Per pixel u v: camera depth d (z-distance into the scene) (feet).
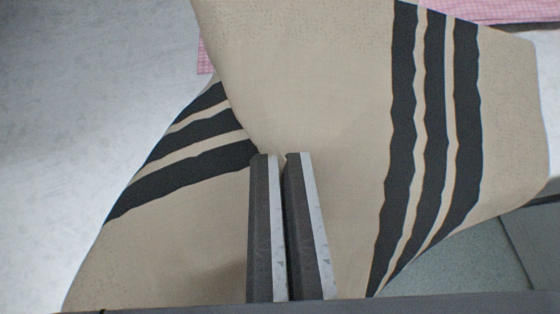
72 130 0.536
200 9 0.472
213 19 0.458
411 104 0.483
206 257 0.465
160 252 0.457
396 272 0.535
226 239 0.466
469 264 3.111
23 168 0.524
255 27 0.443
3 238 0.500
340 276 0.452
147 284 0.459
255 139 0.416
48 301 0.479
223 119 0.469
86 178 0.518
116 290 0.456
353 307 0.215
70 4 0.588
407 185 0.468
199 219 0.459
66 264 0.489
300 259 0.285
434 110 0.489
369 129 0.458
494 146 0.489
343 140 0.446
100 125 0.536
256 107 0.416
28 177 0.520
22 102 0.549
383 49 0.487
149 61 0.560
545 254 2.697
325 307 0.215
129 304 0.460
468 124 0.492
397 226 0.483
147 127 0.534
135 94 0.547
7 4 0.591
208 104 0.485
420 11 0.507
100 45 0.569
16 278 0.487
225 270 0.470
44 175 0.520
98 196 0.511
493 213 0.521
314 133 0.432
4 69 0.563
